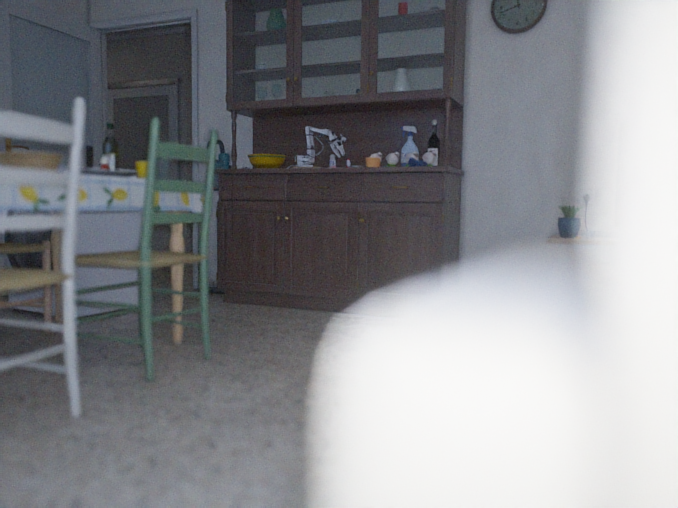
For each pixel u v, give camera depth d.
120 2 4.587
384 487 0.297
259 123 4.143
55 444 1.587
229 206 3.762
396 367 0.300
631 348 0.264
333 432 0.321
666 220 0.249
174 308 2.717
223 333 2.955
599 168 3.330
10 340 2.754
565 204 3.413
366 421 0.300
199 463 1.479
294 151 4.050
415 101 3.409
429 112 3.661
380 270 3.388
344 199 3.468
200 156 2.289
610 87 0.284
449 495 0.284
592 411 0.274
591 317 0.388
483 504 0.277
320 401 1.954
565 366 0.281
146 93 6.964
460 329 0.309
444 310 0.335
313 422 1.766
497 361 0.286
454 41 3.282
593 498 0.271
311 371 2.306
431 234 3.261
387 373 0.300
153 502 1.286
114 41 7.161
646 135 0.256
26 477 1.398
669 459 0.254
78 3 4.626
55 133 1.620
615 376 0.271
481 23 3.529
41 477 1.398
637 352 0.262
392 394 0.297
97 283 3.327
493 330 0.304
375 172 3.365
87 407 1.872
